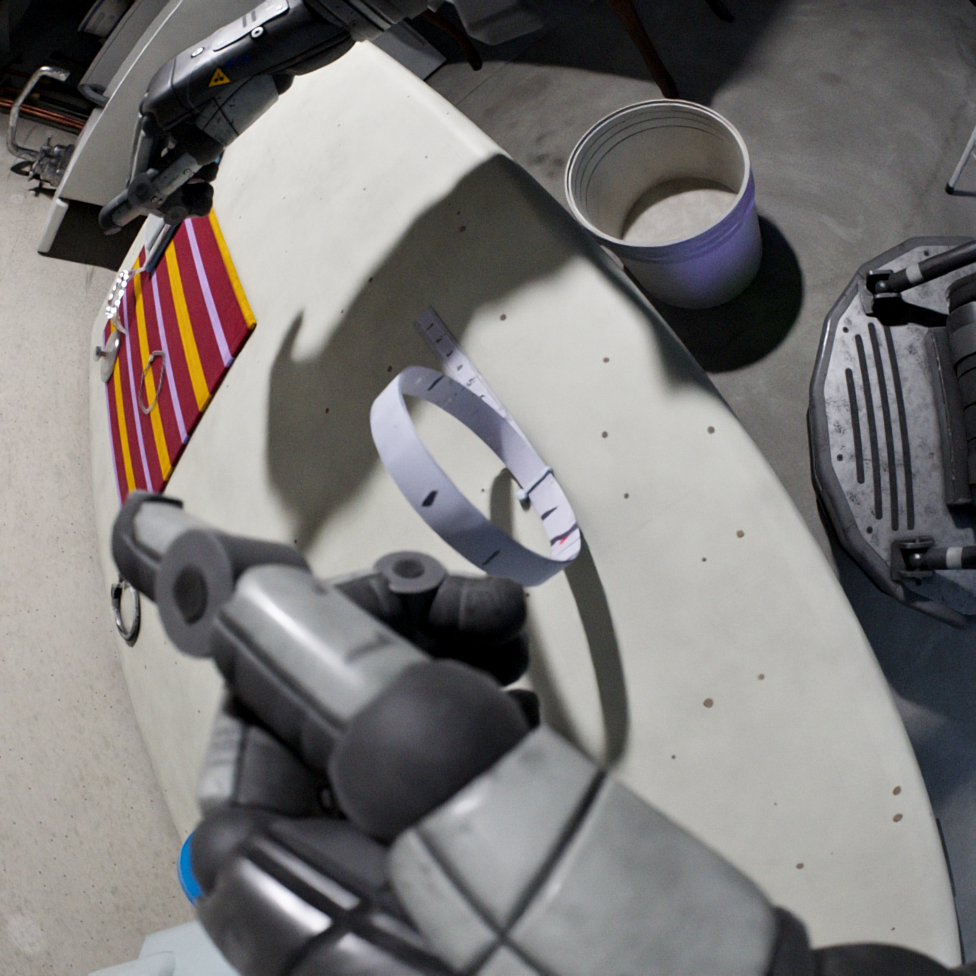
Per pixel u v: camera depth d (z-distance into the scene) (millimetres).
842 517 537
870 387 519
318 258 308
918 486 480
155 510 69
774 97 783
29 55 762
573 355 208
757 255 783
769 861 144
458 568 231
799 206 775
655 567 184
